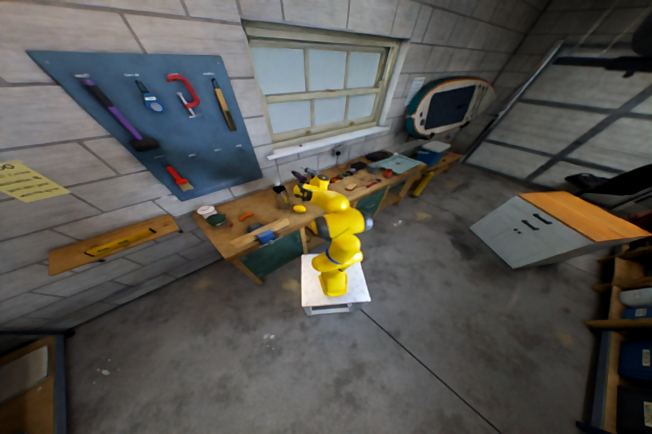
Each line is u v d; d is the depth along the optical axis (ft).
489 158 11.989
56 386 3.734
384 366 4.463
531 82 8.910
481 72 8.288
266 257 4.737
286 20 2.996
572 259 7.118
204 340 4.722
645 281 5.218
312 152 5.491
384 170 6.550
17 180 2.499
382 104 6.202
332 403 3.961
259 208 4.743
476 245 7.472
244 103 3.487
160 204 3.890
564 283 6.329
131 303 5.325
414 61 5.347
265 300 5.528
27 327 4.059
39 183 2.639
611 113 7.970
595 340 5.055
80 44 2.079
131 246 3.452
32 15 1.820
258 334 4.865
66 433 3.383
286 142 4.984
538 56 8.407
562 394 4.206
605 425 3.608
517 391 4.216
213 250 5.960
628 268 6.242
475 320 5.327
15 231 2.850
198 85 2.883
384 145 7.738
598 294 6.071
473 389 4.214
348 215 2.047
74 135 2.523
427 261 6.800
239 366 4.363
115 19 2.099
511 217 6.497
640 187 7.636
